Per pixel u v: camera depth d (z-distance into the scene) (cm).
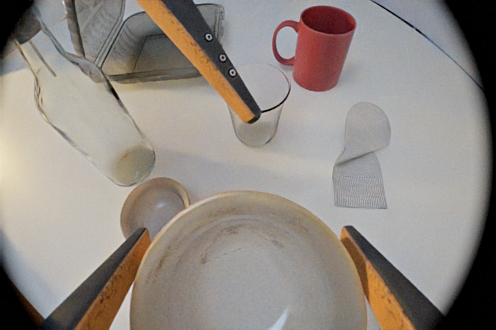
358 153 28.3
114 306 6.3
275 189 28.4
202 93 37.8
